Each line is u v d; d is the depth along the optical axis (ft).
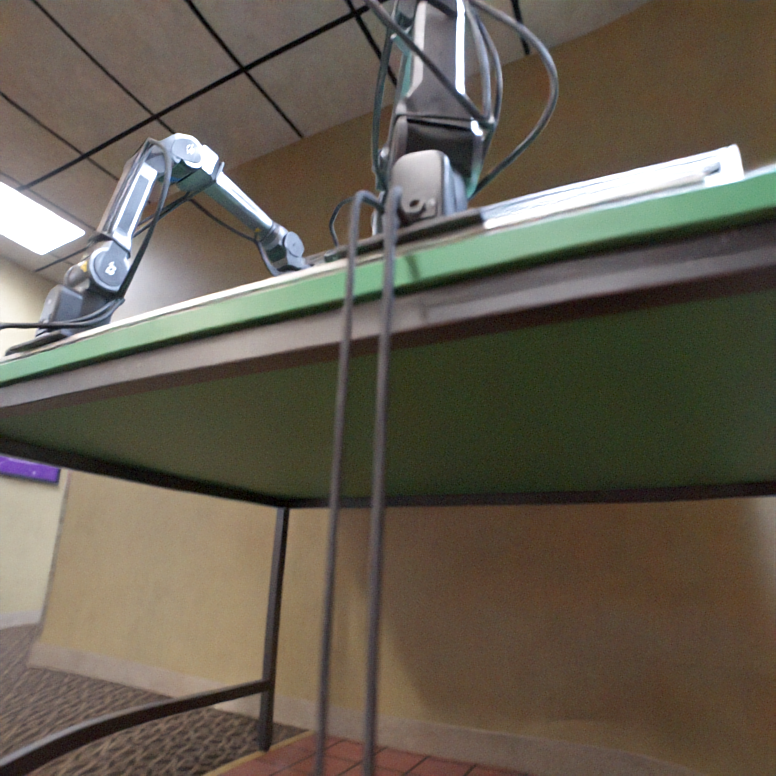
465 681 5.176
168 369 1.622
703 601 4.451
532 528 5.319
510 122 6.962
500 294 1.169
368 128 8.215
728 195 0.968
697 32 6.087
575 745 4.553
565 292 1.101
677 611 4.523
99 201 10.527
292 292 1.425
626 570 4.819
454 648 5.322
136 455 3.536
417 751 5.158
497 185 6.752
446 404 2.178
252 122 8.558
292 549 6.562
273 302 1.447
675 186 1.065
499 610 5.233
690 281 0.996
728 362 1.637
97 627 7.786
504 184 6.707
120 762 4.606
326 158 8.456
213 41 7.098
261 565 6.706
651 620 4.598
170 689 6.791
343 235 7.758
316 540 6.440
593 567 4.958
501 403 2.139
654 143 5.913
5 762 3.120
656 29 6.350
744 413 2.153
